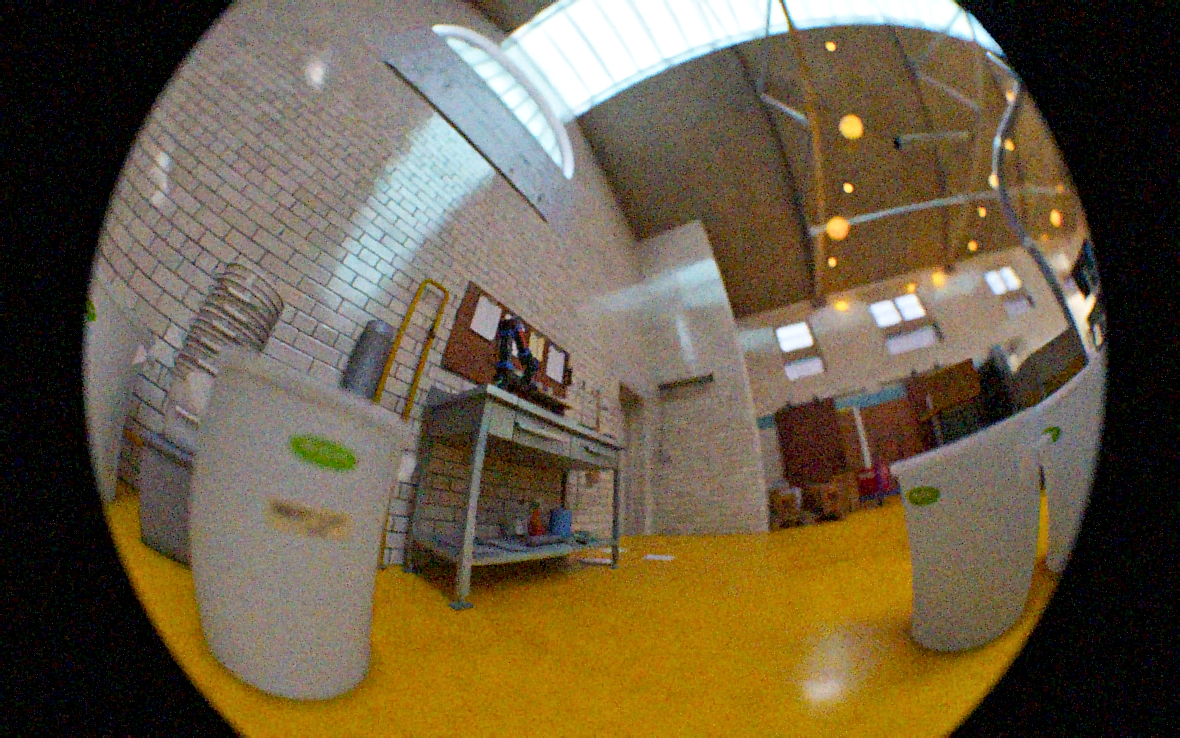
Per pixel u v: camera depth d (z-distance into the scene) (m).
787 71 3.070
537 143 3.218
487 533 1.538
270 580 0.172
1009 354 2.200
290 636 0.151
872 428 3.948
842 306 5.169
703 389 4.075
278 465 0.244
